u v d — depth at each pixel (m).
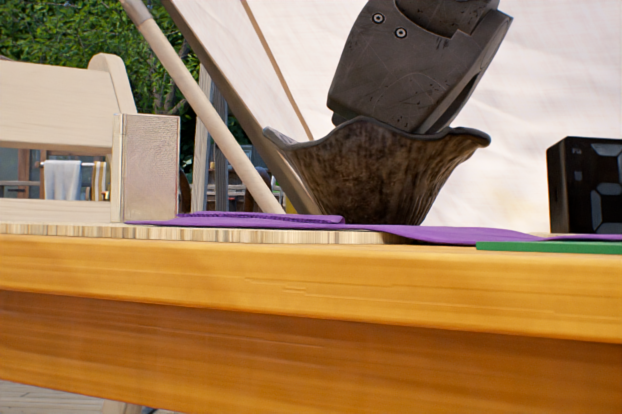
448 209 1.633
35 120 1.147
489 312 0.337
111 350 0.487
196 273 0.414
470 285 0.342
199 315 0.454
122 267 0.439
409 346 0.391
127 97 1.235
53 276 0.465
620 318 0.311
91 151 1.190
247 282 0.398
